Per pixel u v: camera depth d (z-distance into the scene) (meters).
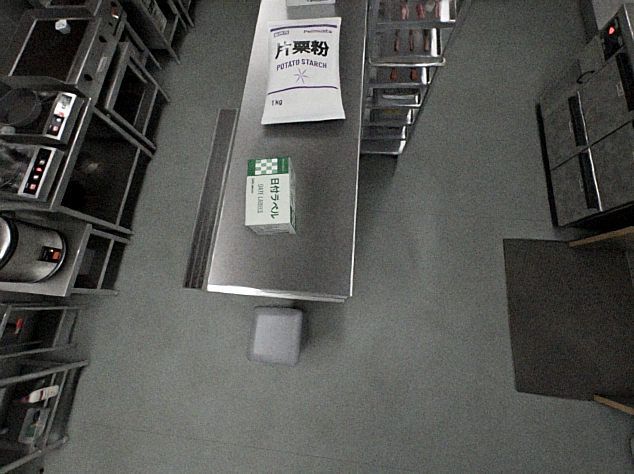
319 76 0.513
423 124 2.334
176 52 2.790
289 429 1.807
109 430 1.894
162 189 2.373
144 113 2.360
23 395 2.005
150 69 2.757
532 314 1.872
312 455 1.757
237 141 0.528
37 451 1.714
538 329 1.844
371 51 1.285
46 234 1.682
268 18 0.608
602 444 1.650
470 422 1.735
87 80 1.823
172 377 1.953
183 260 2.183
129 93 2.426
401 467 1.701
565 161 1.899
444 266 2.005
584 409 1.704
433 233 2.077
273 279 0.450
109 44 1.972
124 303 2.128
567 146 1.885
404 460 1.710
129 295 2.142
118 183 2.192
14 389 2.020
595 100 1.691
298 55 0.521
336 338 1.933
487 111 2.317
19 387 2.023
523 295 1.909
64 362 2.045
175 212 2.303
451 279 1.976
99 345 2.057
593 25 2.376
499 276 1.955
